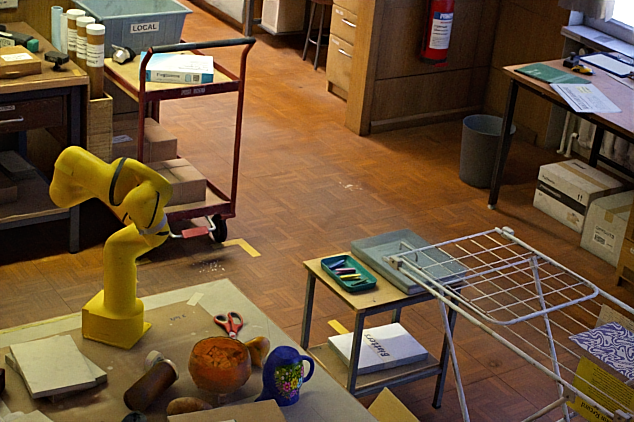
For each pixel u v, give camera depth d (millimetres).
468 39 6553
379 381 3922
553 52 6301
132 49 4884
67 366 2728
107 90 5354
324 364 3976
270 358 2729
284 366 2709
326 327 4540
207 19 7956
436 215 5567
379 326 4592
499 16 6604
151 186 2750
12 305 4425
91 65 4532
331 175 5848
